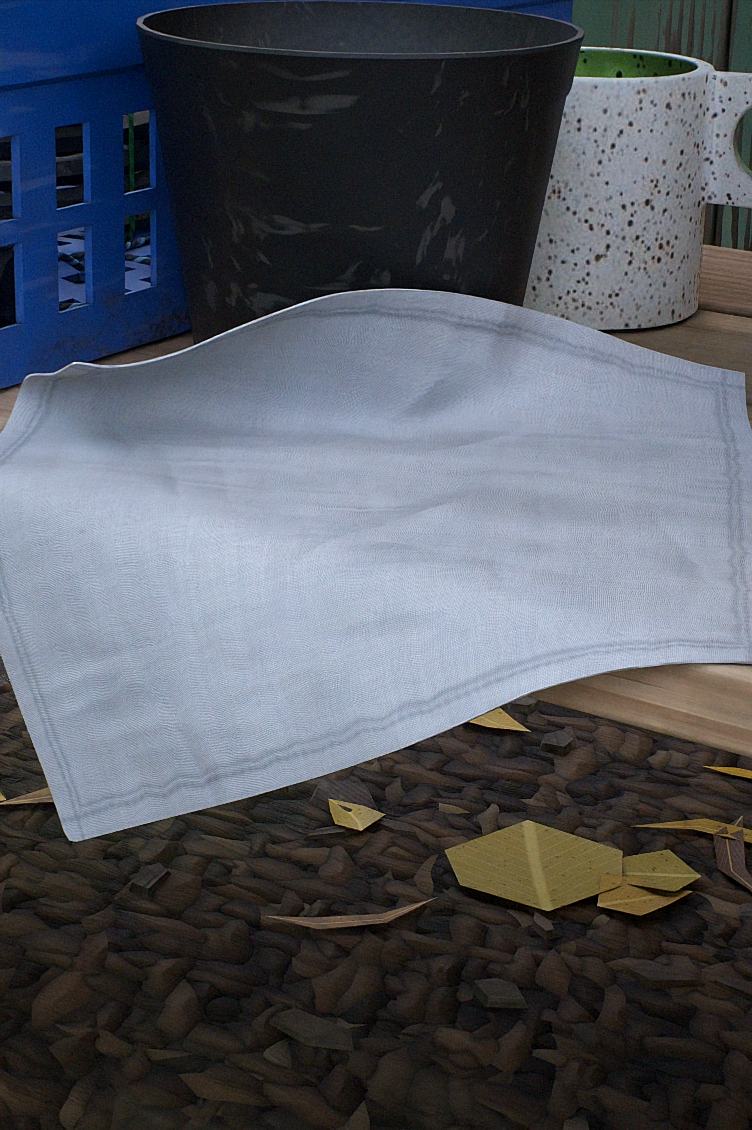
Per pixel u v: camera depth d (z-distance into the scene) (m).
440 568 0.552
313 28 0.737
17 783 1.116
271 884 1.025
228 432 0.662
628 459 0.647
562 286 0.779
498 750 1.166
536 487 0.614
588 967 0.962
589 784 1.131
